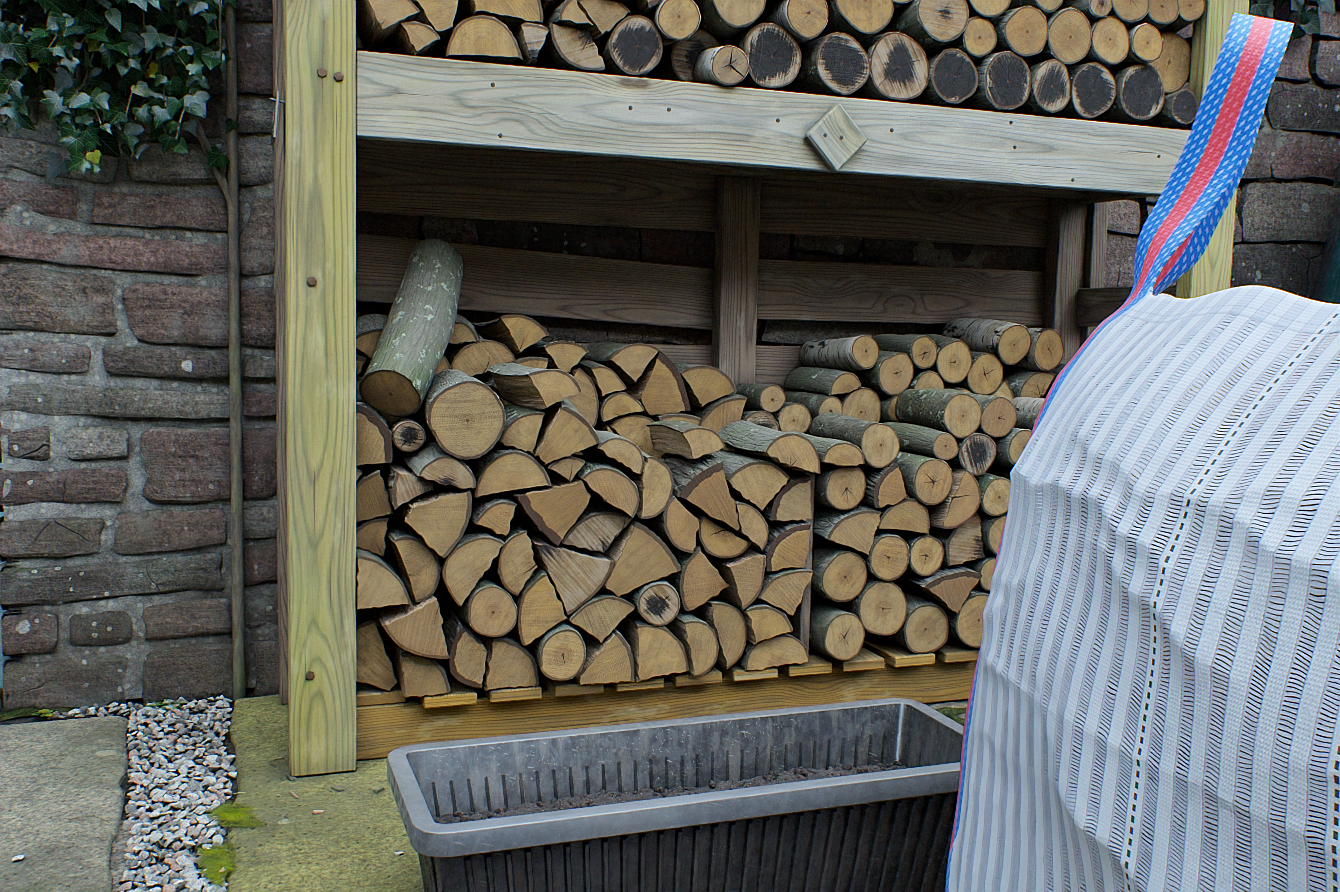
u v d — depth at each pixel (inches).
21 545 94.15
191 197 95.98
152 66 89.86
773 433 93.22
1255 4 127.19
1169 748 31.90
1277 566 28.97
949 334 115.85
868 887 64.94
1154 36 100.25
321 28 78.15
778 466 96.54
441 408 82.34
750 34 88.79
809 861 63.01
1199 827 30.88
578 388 86.40
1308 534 28.54
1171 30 103.79
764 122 89.51
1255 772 28.89
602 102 85.20
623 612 89.45
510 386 88.98
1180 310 39.95
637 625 89.70
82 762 84.65
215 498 98.88
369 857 70.83
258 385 99.53
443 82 81.34
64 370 93.97
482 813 65.83
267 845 72.10
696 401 101.53
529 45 82.78
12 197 91.60
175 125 87.44
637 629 89.83
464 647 85.84
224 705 97.31
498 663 87.02
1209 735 30.41
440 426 82.54
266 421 100.31
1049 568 39.20
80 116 87.36
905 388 107.20
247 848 71.63
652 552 89.90
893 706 75.00
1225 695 31.74
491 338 99.47
